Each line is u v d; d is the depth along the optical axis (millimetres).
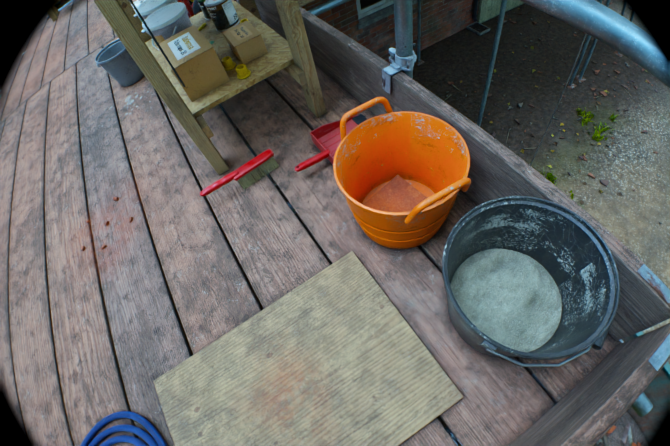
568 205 641
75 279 1063
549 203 612
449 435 676
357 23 4336
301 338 823
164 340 897
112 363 887
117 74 1556
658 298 522
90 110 1608
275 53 1103
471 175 869
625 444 1955
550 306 684
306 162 1046
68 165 1402
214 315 908
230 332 863
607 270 541
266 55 1107
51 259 1133
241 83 1049
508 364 722
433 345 773
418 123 835
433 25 5045
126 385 849
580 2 371
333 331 818
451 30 5326
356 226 968
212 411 770
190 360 843
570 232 613
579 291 619
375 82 1032
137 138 1381
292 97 1312
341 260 908
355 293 855
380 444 680
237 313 899
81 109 1640
